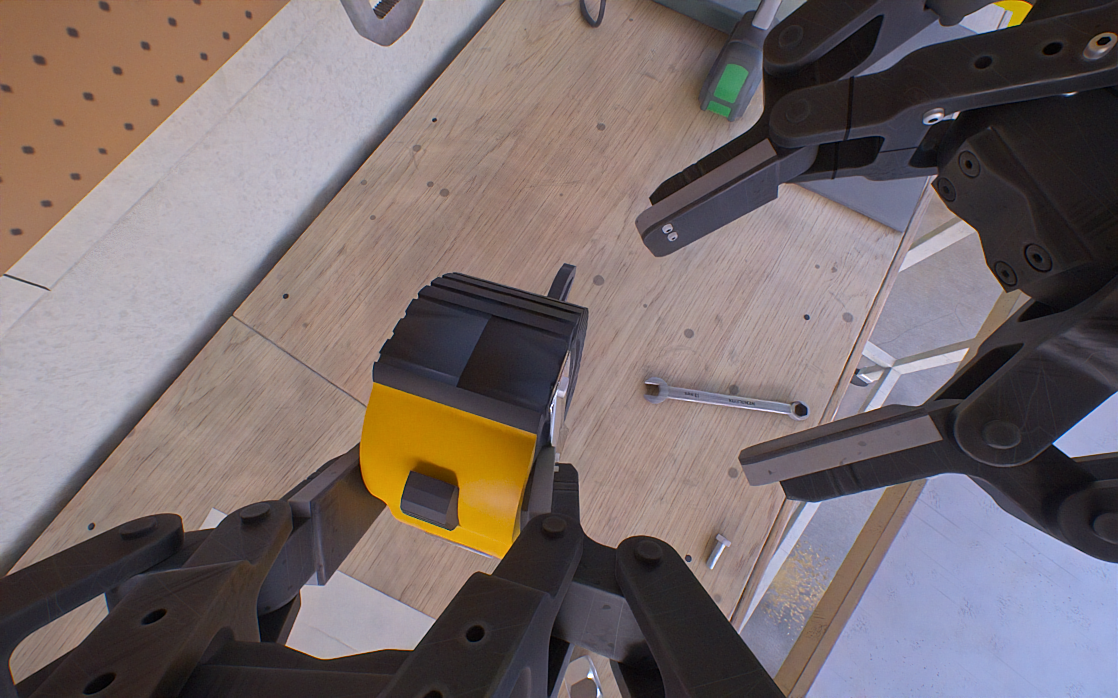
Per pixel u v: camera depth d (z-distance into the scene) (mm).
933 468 81
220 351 458
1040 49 72
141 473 424
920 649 368
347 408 440
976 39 76
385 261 485
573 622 76
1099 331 66
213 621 56
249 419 438
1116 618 372
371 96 521
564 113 538
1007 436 72
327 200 541
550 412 94
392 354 97
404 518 130
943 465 80
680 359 450
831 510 1242
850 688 361
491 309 106
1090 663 363
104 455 457
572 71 556
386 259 486
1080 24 70
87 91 265
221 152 409
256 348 458
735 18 546
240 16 314
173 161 370
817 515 1239
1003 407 73
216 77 367
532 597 58
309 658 55
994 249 89
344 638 383
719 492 414
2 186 255
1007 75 74
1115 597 377
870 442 83
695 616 62
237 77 380
